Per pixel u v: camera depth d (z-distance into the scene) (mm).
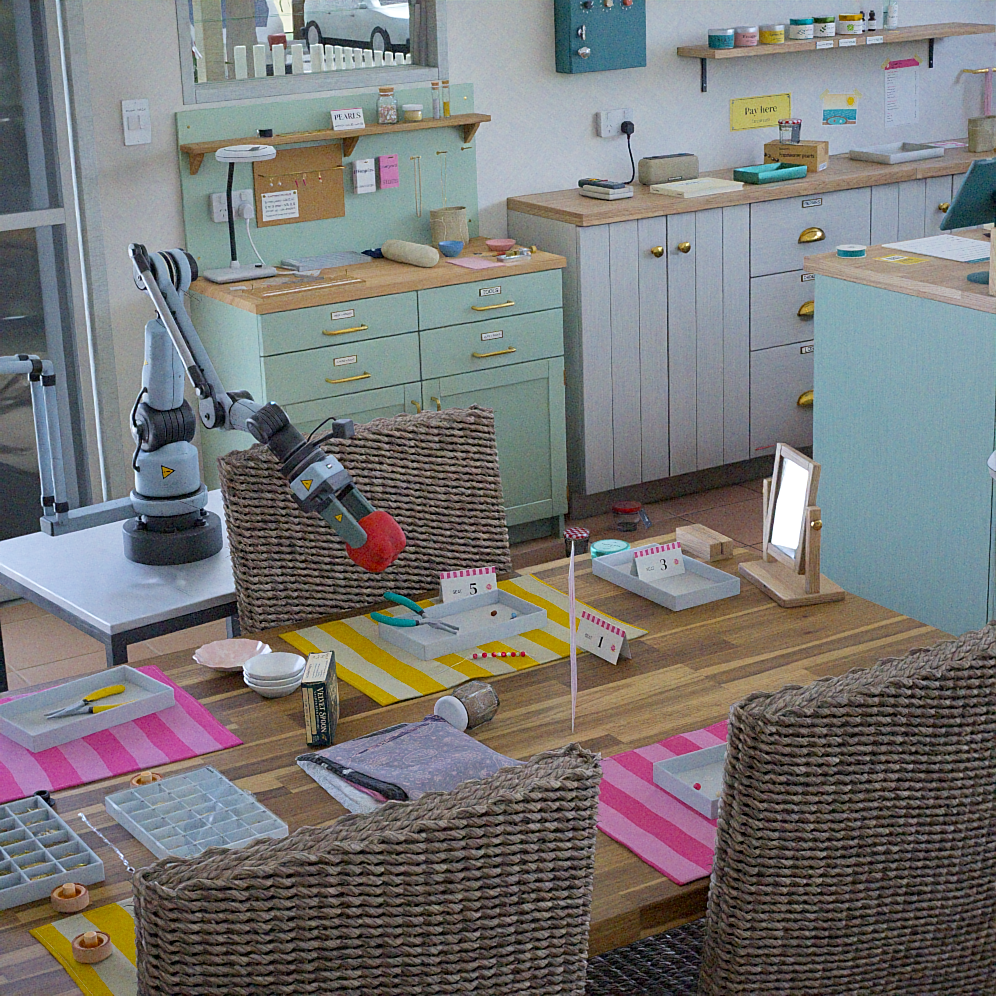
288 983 1809
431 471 3152
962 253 4662
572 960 2003
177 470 3169
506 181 5823
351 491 2971
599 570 3150
